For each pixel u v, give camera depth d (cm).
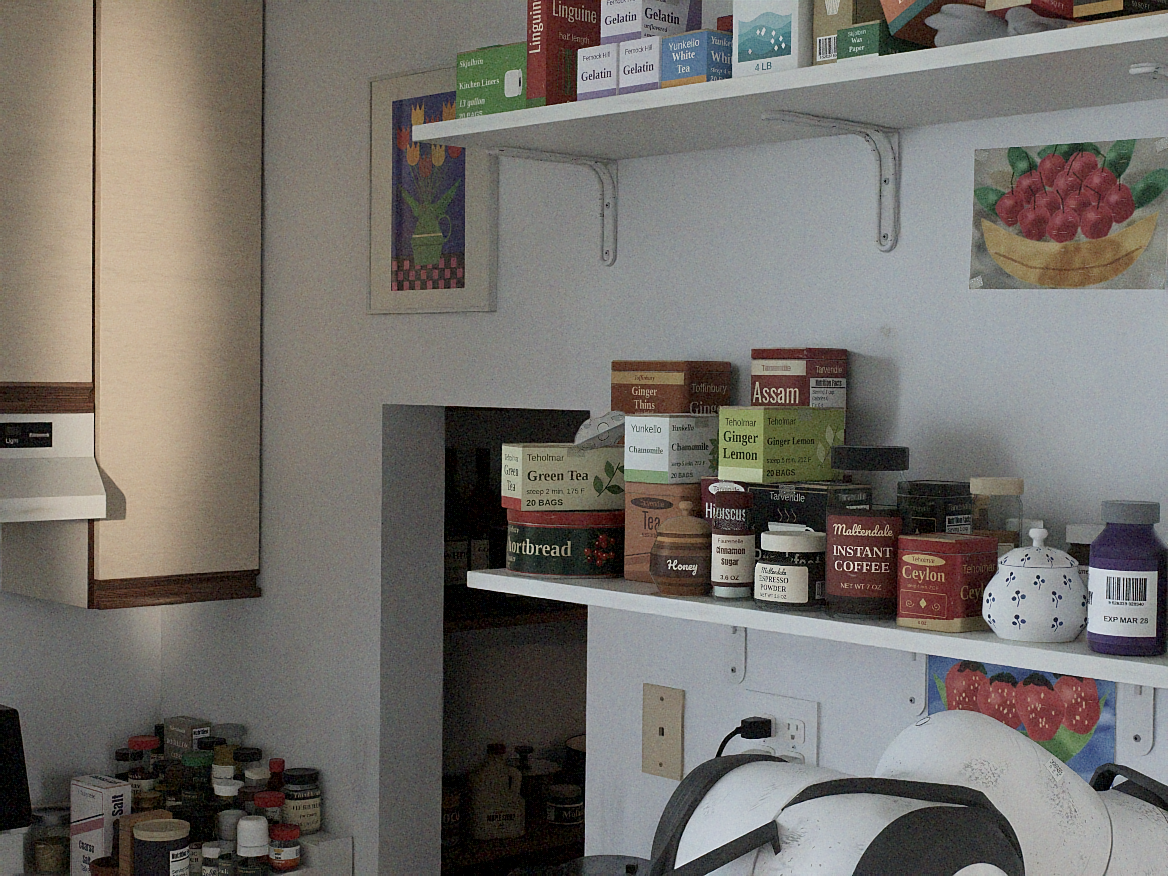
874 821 92.9
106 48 287.2
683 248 236.2
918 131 208.8
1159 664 154.5
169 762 313.8
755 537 198.4
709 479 206.2
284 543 304.3
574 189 251.1
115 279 289.5
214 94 300.0
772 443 196.3
